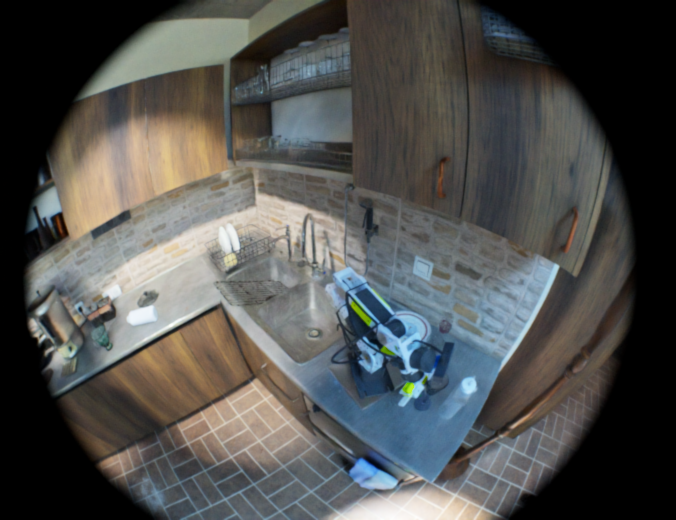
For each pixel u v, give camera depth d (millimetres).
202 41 849
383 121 524
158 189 985
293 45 812
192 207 1485
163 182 992
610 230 370
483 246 745
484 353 886
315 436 1384
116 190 787
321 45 757
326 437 867
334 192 1191
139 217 1191
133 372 933
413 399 756
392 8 291
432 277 980
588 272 499
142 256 1301
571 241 269
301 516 825
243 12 800
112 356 807
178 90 781
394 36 350
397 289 1150
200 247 1651
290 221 1588
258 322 1106
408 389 622
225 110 1316
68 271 821
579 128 180
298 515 830
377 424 687
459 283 882
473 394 720
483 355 868
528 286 643
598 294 468
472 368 825
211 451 1175
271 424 1452
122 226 1107
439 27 265
